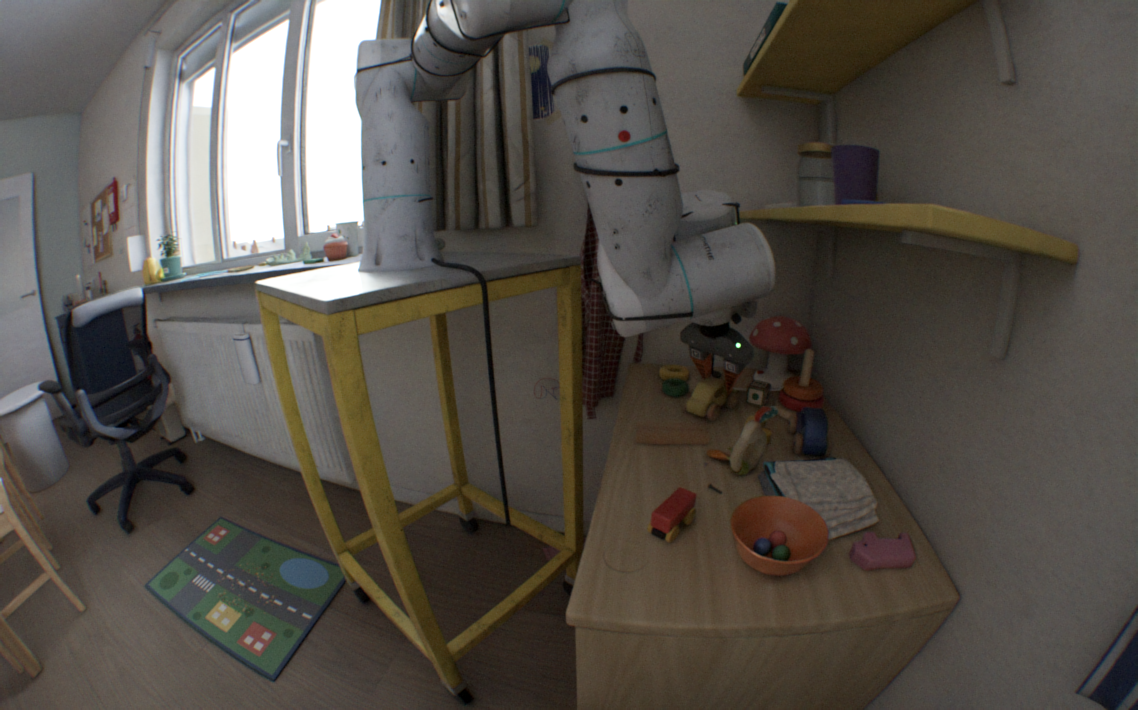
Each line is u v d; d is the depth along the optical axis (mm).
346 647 747
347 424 431
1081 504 128
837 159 431
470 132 831
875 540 355
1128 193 80
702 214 505
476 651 798
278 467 1489
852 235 656
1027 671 110
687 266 458
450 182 833
